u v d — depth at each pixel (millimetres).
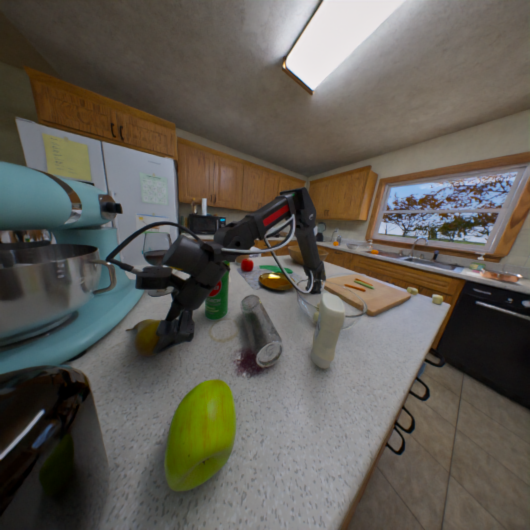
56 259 318
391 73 1025
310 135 1814
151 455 158
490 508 605
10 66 1247
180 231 2230
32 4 844
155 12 827
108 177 1170
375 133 1663
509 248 1272
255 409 205
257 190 2425
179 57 1054
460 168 1489
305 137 1865
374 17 723
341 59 916
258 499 139
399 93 1165
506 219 1323
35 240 231
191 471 132
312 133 1771
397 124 1495
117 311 331
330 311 237
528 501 630
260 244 2370
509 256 1275
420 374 1154
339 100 1280
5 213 193
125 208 1266
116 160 1171
